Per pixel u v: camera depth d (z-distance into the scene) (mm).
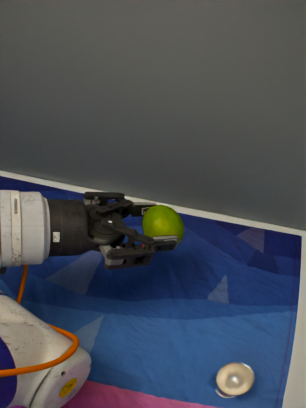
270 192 629
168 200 731
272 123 527
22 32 532
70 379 313
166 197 726
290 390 423
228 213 704
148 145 640
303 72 448
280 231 670
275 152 564
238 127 553
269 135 544
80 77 573
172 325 522
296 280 578
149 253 398
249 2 399
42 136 707
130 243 419
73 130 669
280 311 532
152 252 399
